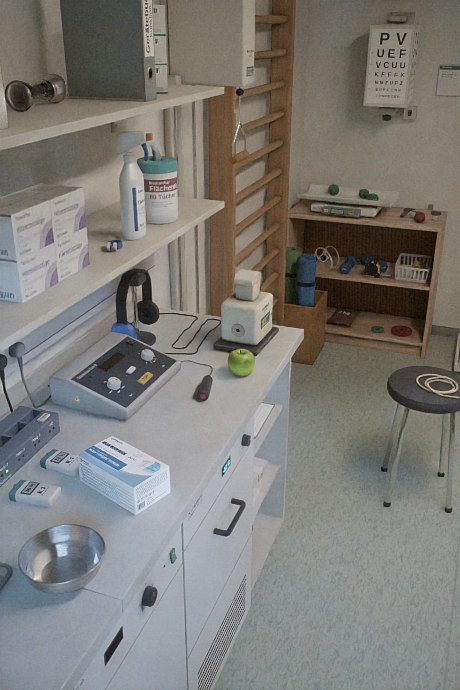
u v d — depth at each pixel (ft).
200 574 5.507
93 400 5.726
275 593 7.939
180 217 6.564
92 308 6.620
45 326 5.924
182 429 5.614
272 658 7.131
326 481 9.869
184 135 8.480
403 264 13.808
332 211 12.949
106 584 4.072
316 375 12.808
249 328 6.790
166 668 5.076
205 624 5.856
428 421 11.353
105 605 3.926
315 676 6.936
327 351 13.736
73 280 4.974
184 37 7.393
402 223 12.550
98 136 6.639
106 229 6.182
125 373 6.062
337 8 12.632
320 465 10.223
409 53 11.575
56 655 3.616
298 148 13.569
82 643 3.687
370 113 13.171
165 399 6.056
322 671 6.990
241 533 6.512
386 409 11.698
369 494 9.601
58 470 5.053
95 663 3.914
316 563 8.380
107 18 5.268
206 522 5.450
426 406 8.526
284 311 12.905
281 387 7.775
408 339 13.480
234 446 5.860
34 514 4.645
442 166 13.109
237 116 10.112
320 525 9.010
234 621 6.768
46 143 5.881
